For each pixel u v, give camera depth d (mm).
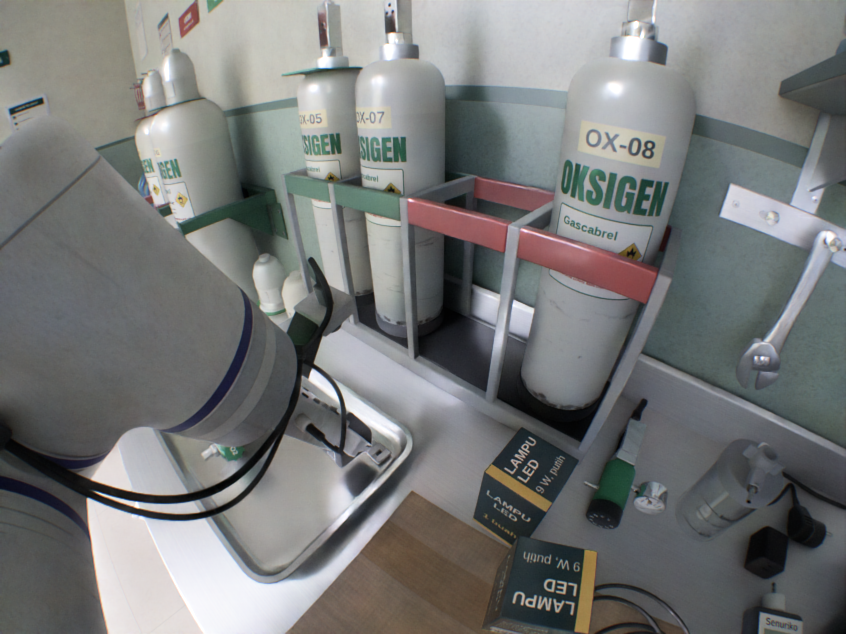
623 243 258
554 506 349
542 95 365
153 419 135
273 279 864
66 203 77
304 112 415
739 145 254
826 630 160
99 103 1308
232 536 307
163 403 131
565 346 341
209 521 303
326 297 234
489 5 334
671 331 404
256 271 850
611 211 248
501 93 395
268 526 326
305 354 233
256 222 893
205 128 698
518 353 508
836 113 160
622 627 230
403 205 366
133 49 1276
